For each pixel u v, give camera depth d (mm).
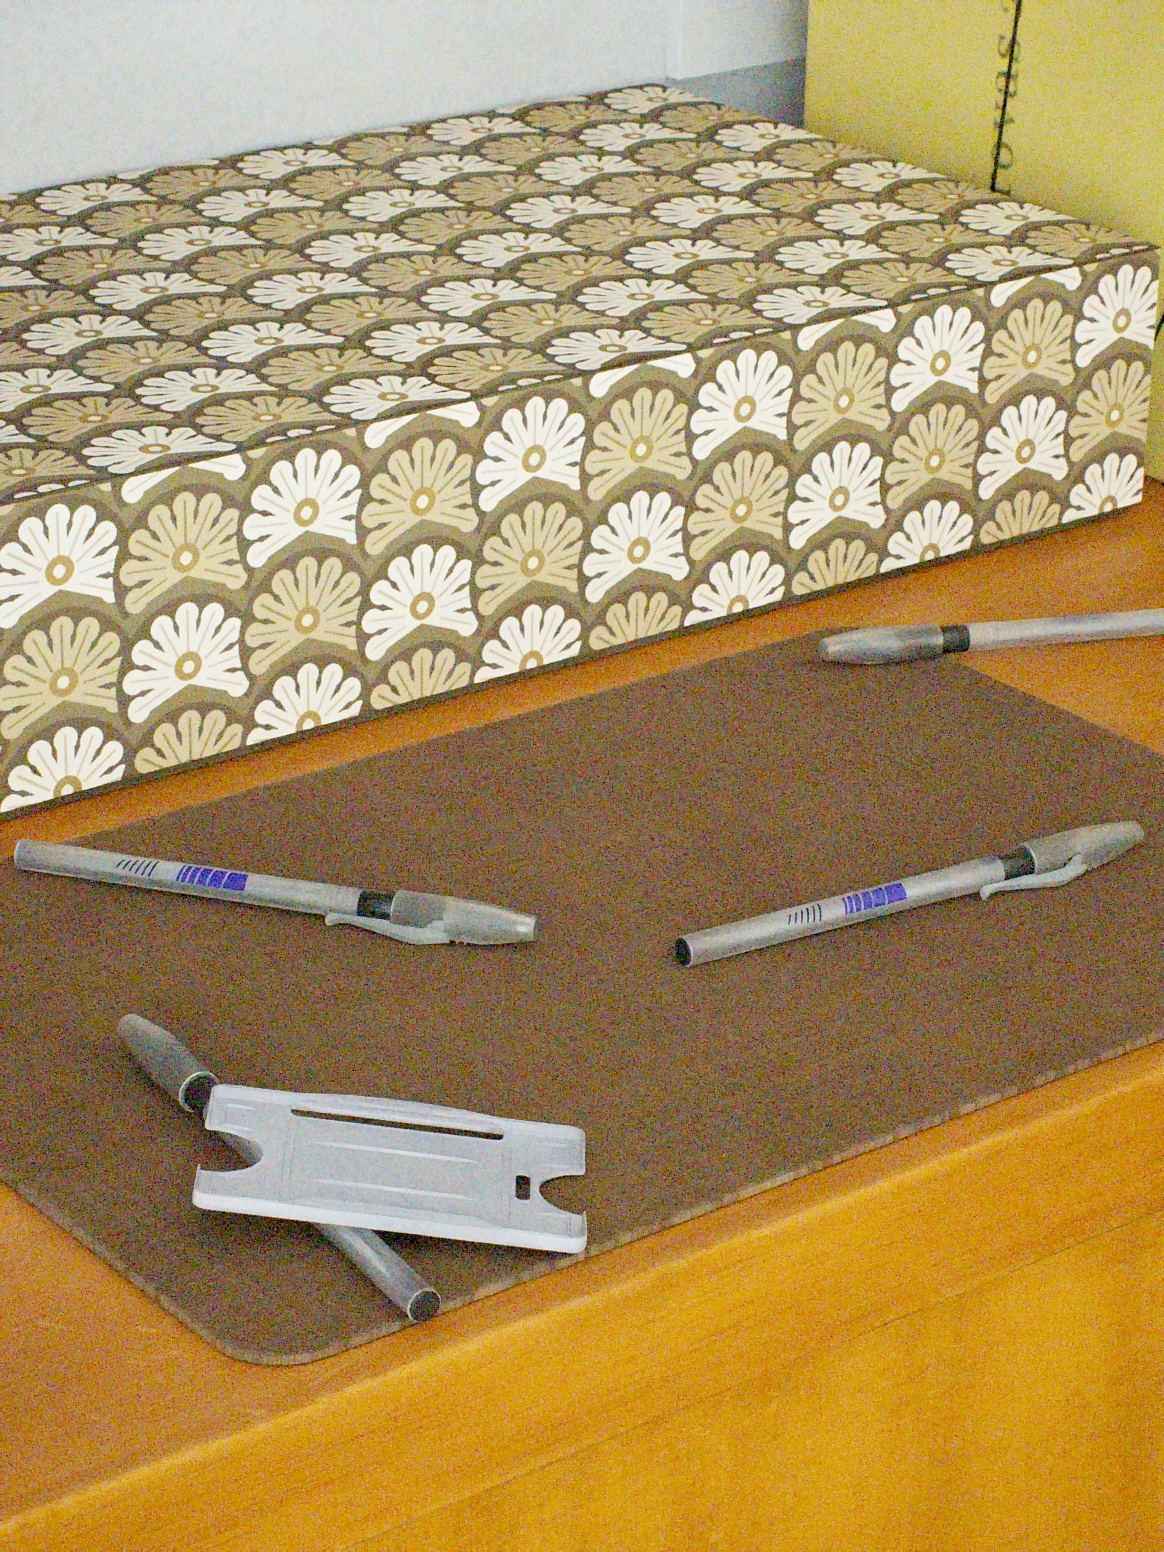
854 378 1255
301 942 1041
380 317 1234
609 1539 948
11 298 1245
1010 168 1414
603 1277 894
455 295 1256
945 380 1280
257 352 1199
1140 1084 985
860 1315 946
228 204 1348
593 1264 899
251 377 1177
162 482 1103
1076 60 1375
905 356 1266
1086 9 1366
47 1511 808
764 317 1241
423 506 1164
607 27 1504
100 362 1187
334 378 1177
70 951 1034
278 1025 998
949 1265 961
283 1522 850
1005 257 1307
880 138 1465
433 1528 909
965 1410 1017
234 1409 842
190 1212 912
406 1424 864
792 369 1237
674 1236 911
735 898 1070
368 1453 859
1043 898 1074
